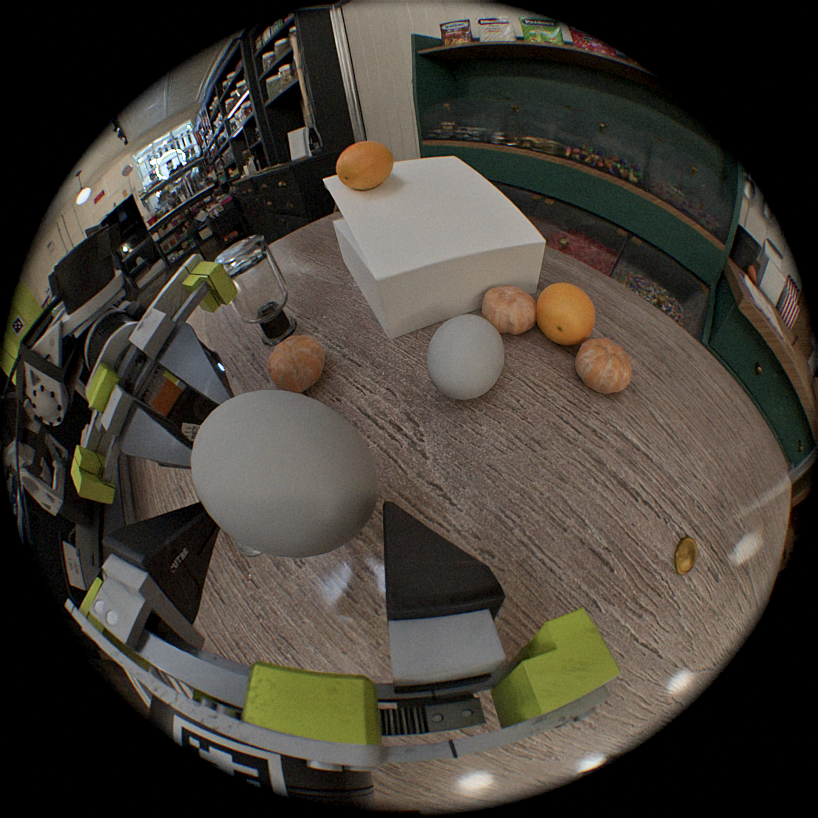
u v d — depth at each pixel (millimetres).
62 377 72
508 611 146
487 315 265
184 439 106
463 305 291
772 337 120
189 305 119
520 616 142
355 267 313
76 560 313
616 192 395
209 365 107
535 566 161
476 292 283
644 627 106
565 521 174
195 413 173
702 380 217
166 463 94
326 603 160
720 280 289
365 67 567
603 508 173
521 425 222
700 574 108
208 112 1168
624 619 118
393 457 220
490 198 265
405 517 93
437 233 243
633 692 65
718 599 77
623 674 84
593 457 197
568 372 246
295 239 513
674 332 264
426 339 286
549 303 229
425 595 51
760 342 168
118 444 83
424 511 194
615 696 71
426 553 69
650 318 281
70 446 679
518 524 180
